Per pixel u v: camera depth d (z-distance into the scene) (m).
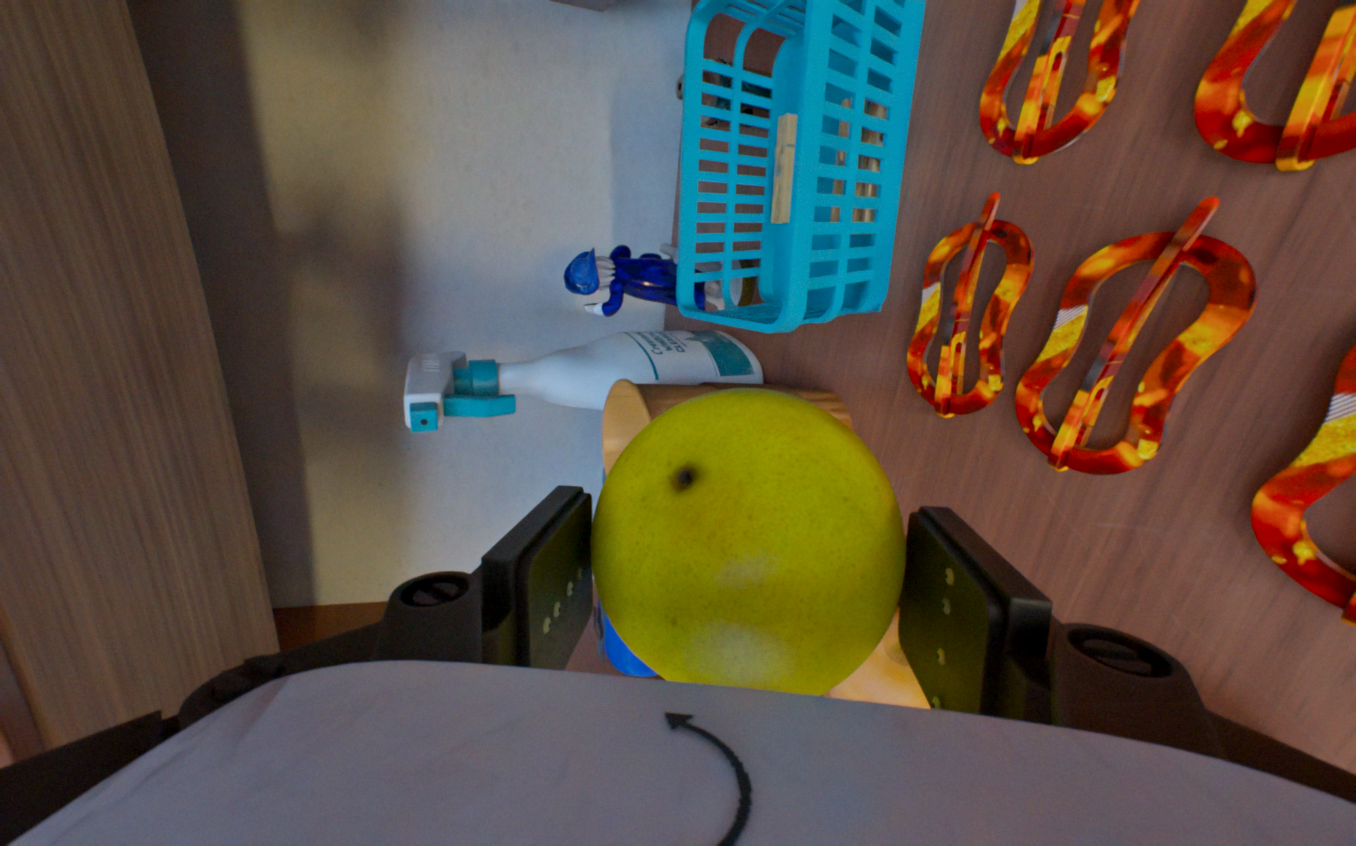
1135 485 0.221
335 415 0.598
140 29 0.504
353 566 0.635
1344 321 0.173
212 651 0.385
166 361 0.347
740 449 0.100
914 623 0.107
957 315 0.267
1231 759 0.060
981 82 0.267
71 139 0.278
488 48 0.565
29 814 0.055
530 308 0.628
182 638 0.344
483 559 0.084
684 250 0.400
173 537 0.339
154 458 0.323
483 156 0.581
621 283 0.423
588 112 0.609
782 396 0.112
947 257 0.280
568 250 0.630
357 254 0.571
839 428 0.107
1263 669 0.195
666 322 0.622
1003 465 0.270
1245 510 0.194
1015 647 0.075
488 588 0.085
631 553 0.100
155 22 0.505
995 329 0.255
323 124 0.543
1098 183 0.226
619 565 0.102
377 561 0.639
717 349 0.450
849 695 0.287
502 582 0.084
